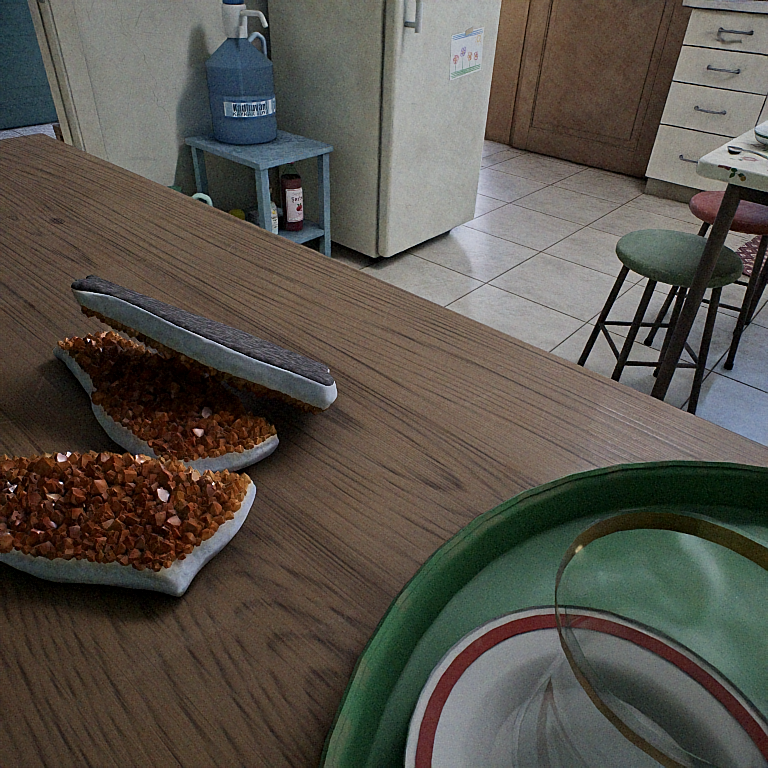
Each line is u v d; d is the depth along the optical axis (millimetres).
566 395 326
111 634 206
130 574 213
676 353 1378
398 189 2239
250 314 384
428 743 166
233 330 314
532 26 3549
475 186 2624
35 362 333
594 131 3569
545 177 3482
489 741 174
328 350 353
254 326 372
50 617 210
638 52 3244
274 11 2211
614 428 305
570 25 3412
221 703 189
